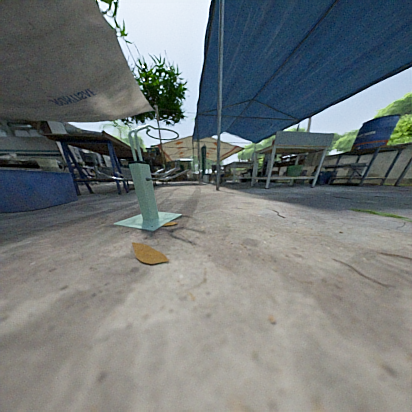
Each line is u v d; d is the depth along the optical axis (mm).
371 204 740
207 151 10036
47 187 764
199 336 132
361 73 2169
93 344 126
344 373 106
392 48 1786
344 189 1624
